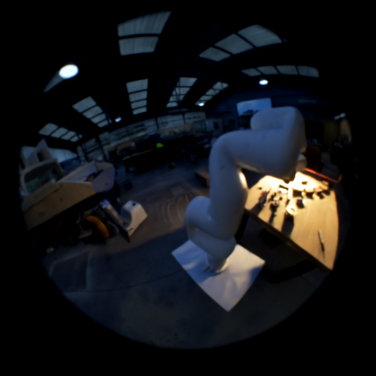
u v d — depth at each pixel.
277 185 0.704
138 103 6.697
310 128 3.097
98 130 7.412
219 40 1.335
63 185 0.985
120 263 0.934
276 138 0.094
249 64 2.539
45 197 0.687
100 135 8.479
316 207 0.337
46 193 0.698
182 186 2.609
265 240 0.752
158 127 11.446
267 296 0.343
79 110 3.207
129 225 1.416
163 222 1.636
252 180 2.167
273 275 0.481
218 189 0.171
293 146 0.080
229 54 2.144
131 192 2.879
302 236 0.269
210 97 9.291
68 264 0.595
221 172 0.169
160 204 2.109
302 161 0.297
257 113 0.173
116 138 9.682
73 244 1.021
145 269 0.892
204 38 1.312
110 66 1.791
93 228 1.293
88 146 8.077
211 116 12.729
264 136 0.113
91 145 7.875
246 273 0.297
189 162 4.247
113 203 2.475
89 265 0.768
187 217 0.268
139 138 10.907
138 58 2.081
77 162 6.224
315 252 0.153
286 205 0.495
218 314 0.352
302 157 0.290
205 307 0.446
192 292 0.617
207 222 0.218
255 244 0.763
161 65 3.248
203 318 0.339
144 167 5.193
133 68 2.739
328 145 2.173
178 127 12.578
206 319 0.324
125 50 1.251
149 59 2.427
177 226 1.515
